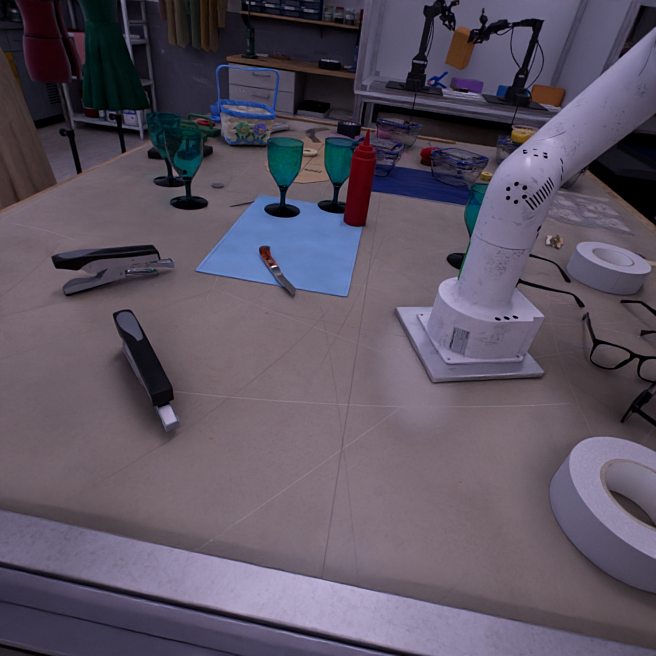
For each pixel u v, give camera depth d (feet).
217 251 2.785
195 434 1.619
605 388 2.093
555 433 1.818
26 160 7.466
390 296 2.575
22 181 7.456
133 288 2.356
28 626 0.997
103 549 1.151
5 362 1.813
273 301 2.398
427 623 1.091
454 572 1.310
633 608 1.281
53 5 7.791
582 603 1.277
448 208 3.929
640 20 12.059
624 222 4.137
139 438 1.579
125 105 10.085
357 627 1.067
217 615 1.063
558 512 1.482
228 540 1.316
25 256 2.503
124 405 1.695
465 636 1.076
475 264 1.918
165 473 1.476
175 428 1.632
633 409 1.784
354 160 3.078
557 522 1.483
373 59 11.836
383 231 3.348
